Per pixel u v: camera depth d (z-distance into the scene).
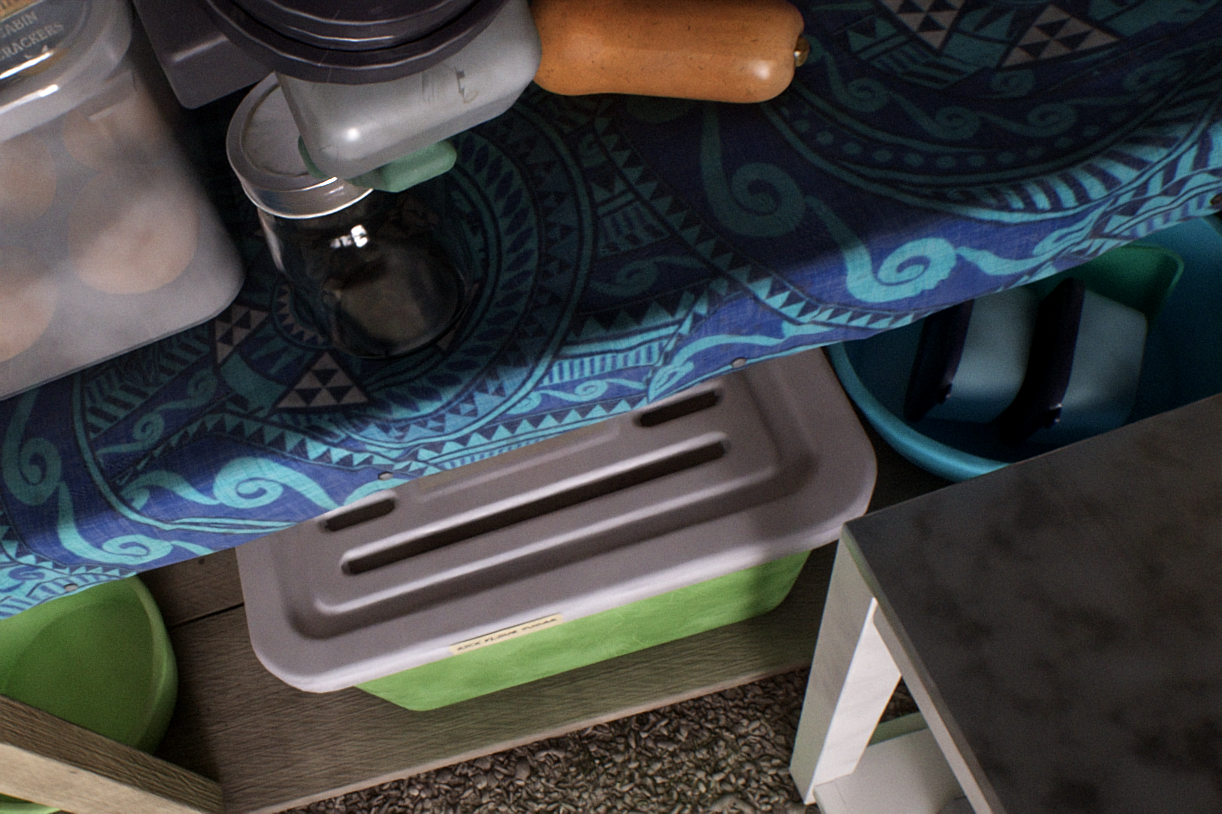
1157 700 0.466
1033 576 0.502
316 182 0.408
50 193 0.649
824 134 0.500
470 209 0.552
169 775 1.152
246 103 0.441
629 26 0.506
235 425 0.543
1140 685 0.470
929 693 0.506
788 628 1.140
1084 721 0.471
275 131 0.429
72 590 0.601
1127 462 0.510
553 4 0.516
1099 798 0.458
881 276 0.482
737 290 0.482
